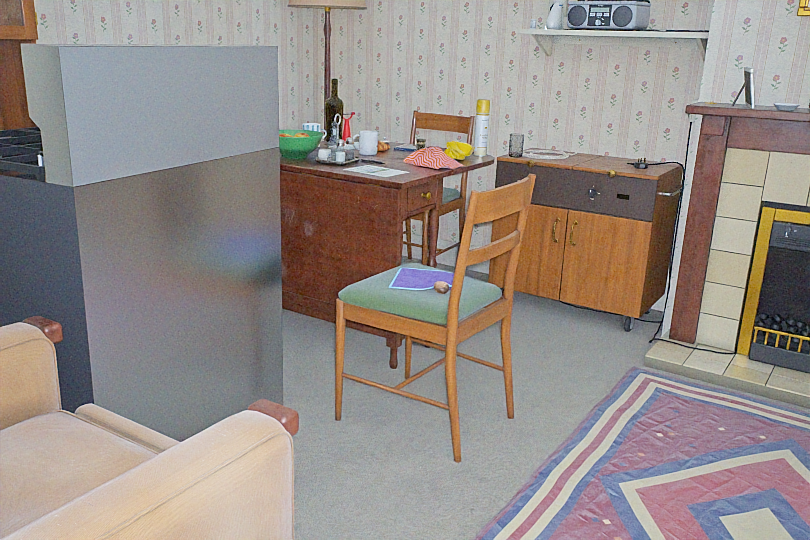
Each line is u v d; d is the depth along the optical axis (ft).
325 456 7.679
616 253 10.715
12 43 9.160
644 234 10.435
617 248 10.690
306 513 6.778
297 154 10.162
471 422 8.435
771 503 7.140
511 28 12.372
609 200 10.593
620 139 11.818
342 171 9.404
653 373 9.740
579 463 7.648
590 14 10.774
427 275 8.379
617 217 10.588
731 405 8.979
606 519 6.805
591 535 6.582
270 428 4.090
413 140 13.632
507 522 6.688
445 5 12.921
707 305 10.206
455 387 7.461
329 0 12.665
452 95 13.241
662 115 11.395
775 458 7.901
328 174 9.379
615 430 8.318
